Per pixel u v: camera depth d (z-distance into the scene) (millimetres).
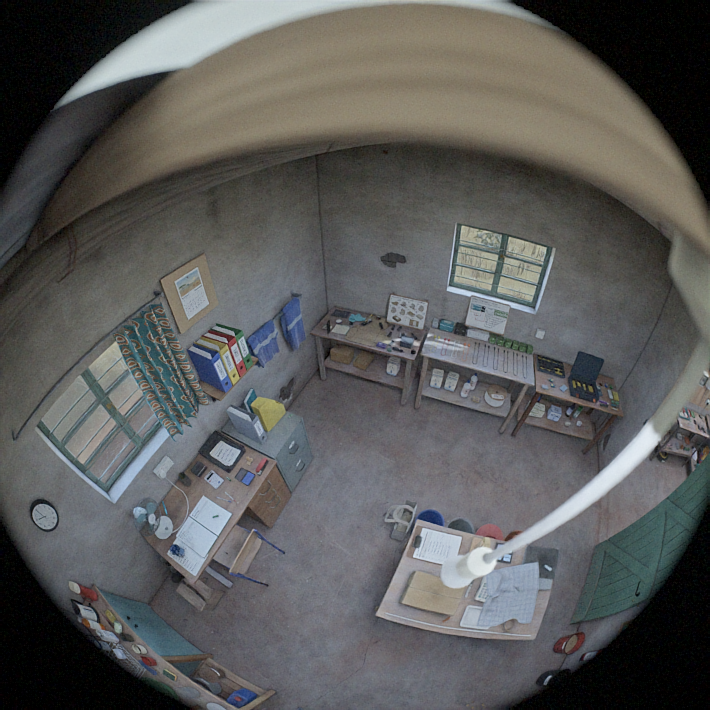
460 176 2125
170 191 441
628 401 2214
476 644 1341
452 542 1495
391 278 3122
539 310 2550
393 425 3251
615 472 110
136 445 1660
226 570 1979
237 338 1925
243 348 2012
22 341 683
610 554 1359
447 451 2946
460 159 2020
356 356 3851
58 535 792
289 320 2767
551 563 1199
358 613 1733
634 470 2248
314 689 1090
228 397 2403
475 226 2365
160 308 1440
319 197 2825
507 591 1161
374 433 3180
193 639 1327
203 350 1856
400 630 1580
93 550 1065
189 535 1590
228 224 1870
